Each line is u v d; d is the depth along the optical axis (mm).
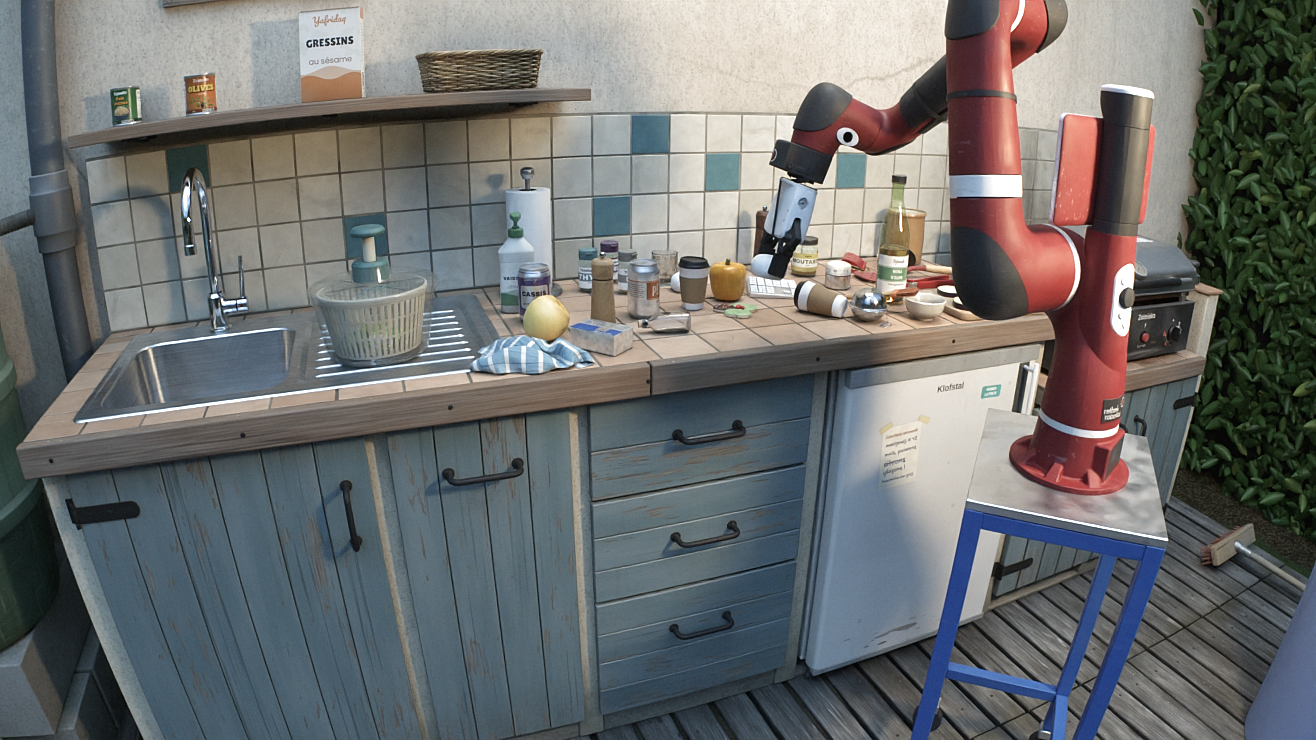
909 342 1592
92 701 1442
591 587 1579
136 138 1322
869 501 1711
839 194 2142
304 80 1458
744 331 1575
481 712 1563
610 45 1801
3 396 1218
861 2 1994
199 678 1296
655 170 1925
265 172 1581
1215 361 2753
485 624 1492
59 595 1466
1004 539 2046
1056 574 2278
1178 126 2639
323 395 1238
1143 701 1742
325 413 1199
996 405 1767
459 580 1437
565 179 1850
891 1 2024
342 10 1430
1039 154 2369
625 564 1564
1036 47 1104
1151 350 2051
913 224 2118
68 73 1343
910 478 1736
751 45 1928
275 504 1253
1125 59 2422
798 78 2007
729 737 1736
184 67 1453
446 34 1654
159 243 1534
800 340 1529
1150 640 1965
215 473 1194
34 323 1484
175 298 1589
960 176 1052
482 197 1791
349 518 1266
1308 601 1412
